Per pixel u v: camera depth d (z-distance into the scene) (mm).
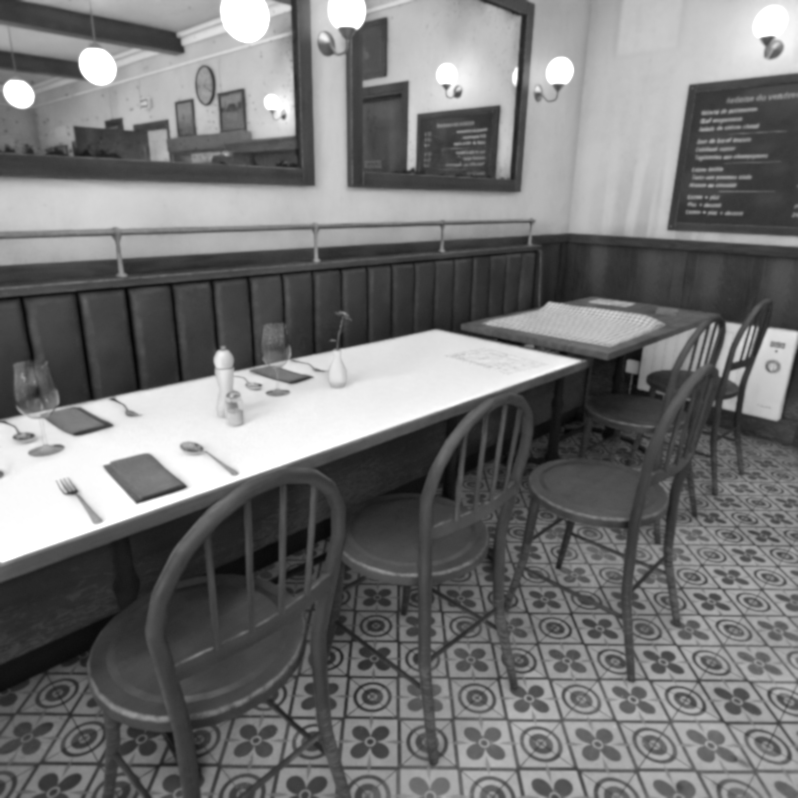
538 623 1917
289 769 1416
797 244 3151
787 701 1634
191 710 1010
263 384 1779
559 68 3277
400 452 2514
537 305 3696
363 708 1588
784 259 3206
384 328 2843
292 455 1299
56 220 1884
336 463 2263
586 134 3816
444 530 1306
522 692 1648
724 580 2151
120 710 1012
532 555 2282
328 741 1230
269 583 1342
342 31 2299
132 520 1034
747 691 1665
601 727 1543
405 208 2933
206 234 2244
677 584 2124
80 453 1291
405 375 1893
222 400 1493
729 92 3208
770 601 2042
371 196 2764
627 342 2383
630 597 1661
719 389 2670
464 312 3255
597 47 3655
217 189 2233
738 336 2549
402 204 2913
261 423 1477
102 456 1278
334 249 2654
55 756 1439
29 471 1204
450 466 2247
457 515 1309
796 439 3347
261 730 1518
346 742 1489
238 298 2258
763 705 1619
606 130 3723
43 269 1869
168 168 2052
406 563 1424
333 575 1119
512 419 3087
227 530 1979
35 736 1490
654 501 1737
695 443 1750
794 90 3010
